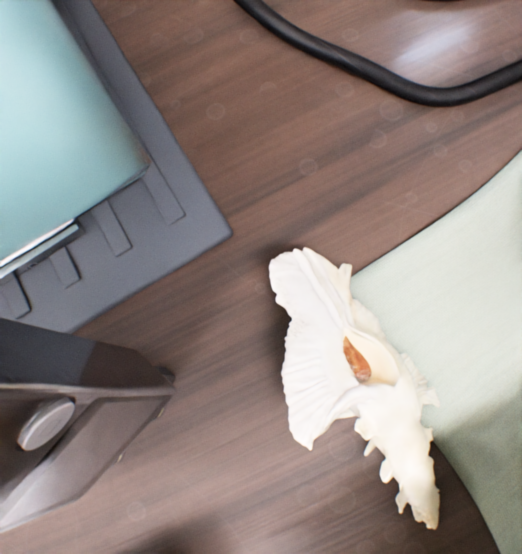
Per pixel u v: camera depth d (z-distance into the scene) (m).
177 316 0.159
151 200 0.164
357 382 0.129
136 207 0.164
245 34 0.176
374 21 0.172
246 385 0.153
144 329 0.159
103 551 0.147
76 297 0.160
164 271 0.159
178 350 0.157
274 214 0.162
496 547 0.137
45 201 0.137
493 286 0.150
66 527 0.149
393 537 0.140
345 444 0.147
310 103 0.168
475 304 0.150
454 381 0.146
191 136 0.170
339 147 0.164
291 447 0.148
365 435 0.132
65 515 0.150
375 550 0.140
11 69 0.105
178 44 0.178
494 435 0.142
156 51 0.178
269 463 0.148
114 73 0.174
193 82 0.174
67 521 0.149
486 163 0.159
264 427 0.150
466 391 0.145
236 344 0.155
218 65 0.174
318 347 0.133
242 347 0.155
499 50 0.166
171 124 0.171
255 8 0.160
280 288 0.139
